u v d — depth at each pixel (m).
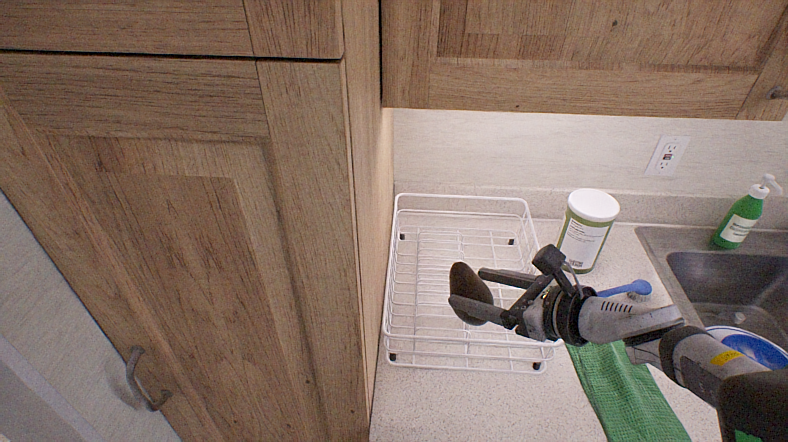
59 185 0.443
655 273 1.032
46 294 0.520
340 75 0.349
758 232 1.142
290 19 0.323
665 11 0.565
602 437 0.737
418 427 0.748
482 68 0.627
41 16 0.334
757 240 1.120
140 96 0.372
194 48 0.342
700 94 0.631
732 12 0.560
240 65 0.349
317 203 0.436
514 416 0.764
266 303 0.548
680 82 0.621
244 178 0.426
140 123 0.390
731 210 1.056
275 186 0.433
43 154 0.420
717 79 0.615
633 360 0.420
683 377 0.363
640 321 0.410
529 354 0.860
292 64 0.345
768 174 0.988
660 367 0.395
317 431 0.789
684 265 1.117
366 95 0.500
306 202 0.436
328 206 0.437
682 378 0.365
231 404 0.733
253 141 0.400
